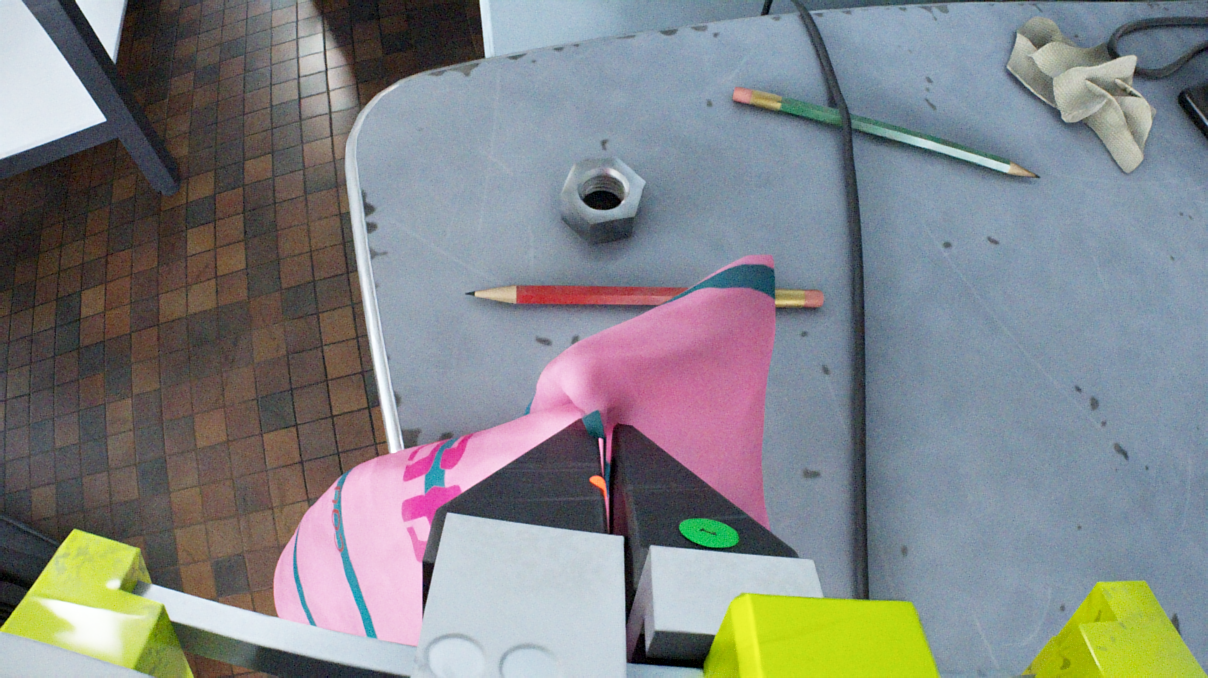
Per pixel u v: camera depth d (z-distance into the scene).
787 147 0.334
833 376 0.290
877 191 0.328
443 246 0.302
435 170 0.317
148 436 0.989
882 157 0.336
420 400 0.276
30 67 0.979
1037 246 0.323
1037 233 0.326
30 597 0.075
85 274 1.087
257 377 1.041
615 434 0.155
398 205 0.309
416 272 0.297
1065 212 0.333
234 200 1.159
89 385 1.011
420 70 1.287
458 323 0.289
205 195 1.161
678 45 0.355
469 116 0.330
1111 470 0.280
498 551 0.089
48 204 1.139
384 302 0.291
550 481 0.125
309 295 1.098
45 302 1.061
